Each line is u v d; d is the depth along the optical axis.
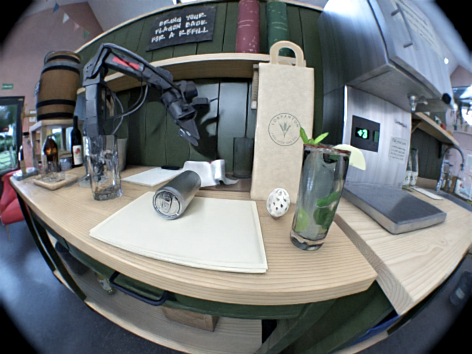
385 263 0.132
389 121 0.360
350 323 0.151
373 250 0.168
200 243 0.192
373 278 0.120
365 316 0.128
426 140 0.483
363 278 0.122
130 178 0.464
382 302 0.111
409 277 0.087
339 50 0.337
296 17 0.448
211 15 0.478
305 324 0.192
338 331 0.168
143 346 0.386
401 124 0.351
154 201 0.236
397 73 0.173
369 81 0.278
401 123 0.349
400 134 0.362
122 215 0.231
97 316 0.440
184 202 0.242
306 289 0.128
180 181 0.272
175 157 0.680
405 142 0.364
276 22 0.374
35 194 0.219
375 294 0.135
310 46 0.490
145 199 0.310
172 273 0.146
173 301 0.207
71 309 0.364
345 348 0.290
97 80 0.295
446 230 0.122
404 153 0.375
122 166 0.581
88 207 0.247
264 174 0.360
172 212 0.240
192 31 0.510
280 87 0.304
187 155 0.673
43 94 0.331
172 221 0.238
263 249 0.190
